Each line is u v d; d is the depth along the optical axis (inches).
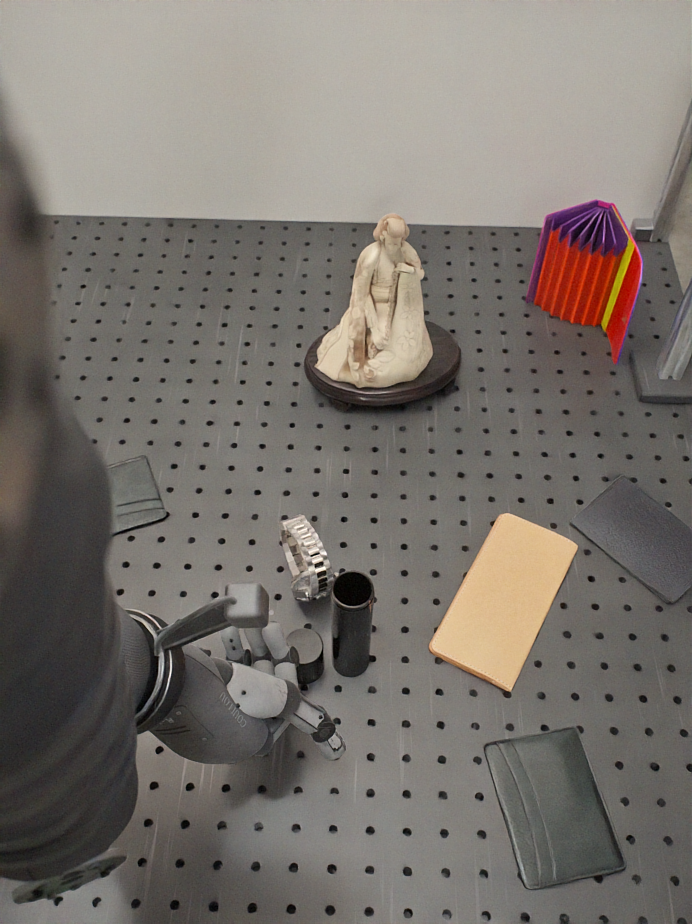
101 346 35.41
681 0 31.97
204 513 30.80
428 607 28.75
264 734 21.70
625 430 33.11
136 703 17.83
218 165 37.89
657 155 36.89
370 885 23.87
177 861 24.29
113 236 39.33
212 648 27.85
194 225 39.92
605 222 34.35
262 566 29.59
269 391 34.10
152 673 18.55
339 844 24.47
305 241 39.23
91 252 38.70
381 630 28.26
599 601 28.92
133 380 34.48
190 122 36.35
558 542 29.80
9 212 2.96
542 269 35.48
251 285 37.55
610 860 24.10
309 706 22.82
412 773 25.62
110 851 14.47
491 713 26.69
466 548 30.23
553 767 25.52
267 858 24.24
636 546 29.84
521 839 24.43
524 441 32.77
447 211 39.38
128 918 23.35
